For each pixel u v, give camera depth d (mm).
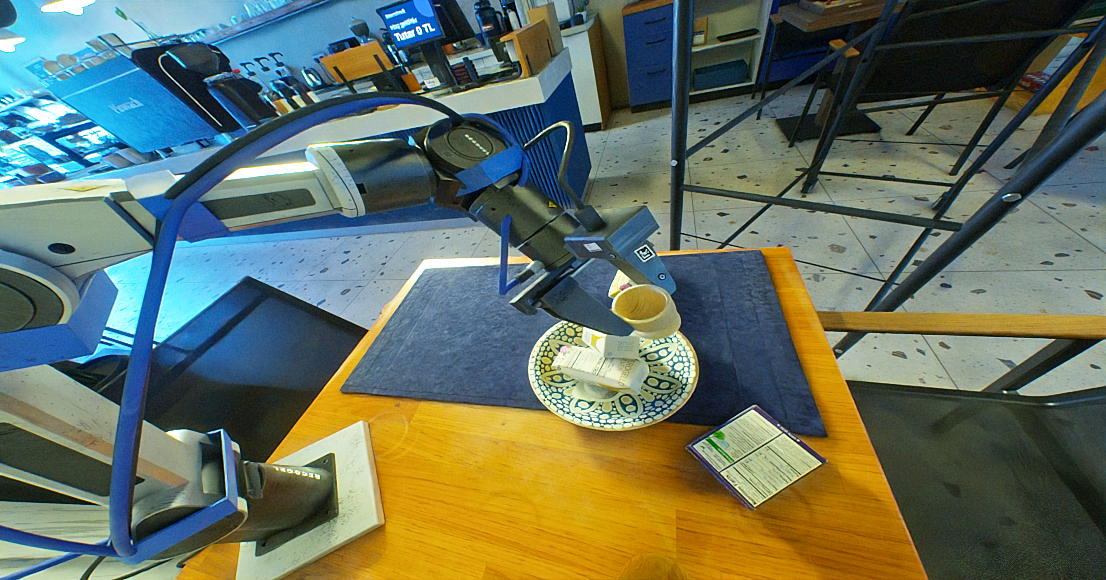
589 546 302
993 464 492
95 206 148
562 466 357
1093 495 452
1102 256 1083
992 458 497
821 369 370
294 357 715
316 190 199
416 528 346
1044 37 1107
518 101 1384
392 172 214
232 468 301
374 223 2369
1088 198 1262
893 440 534
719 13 2582
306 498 350
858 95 1367
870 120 2019
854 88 1262
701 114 2748
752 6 2515
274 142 146
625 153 2525
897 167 1659
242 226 189
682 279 513
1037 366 504
